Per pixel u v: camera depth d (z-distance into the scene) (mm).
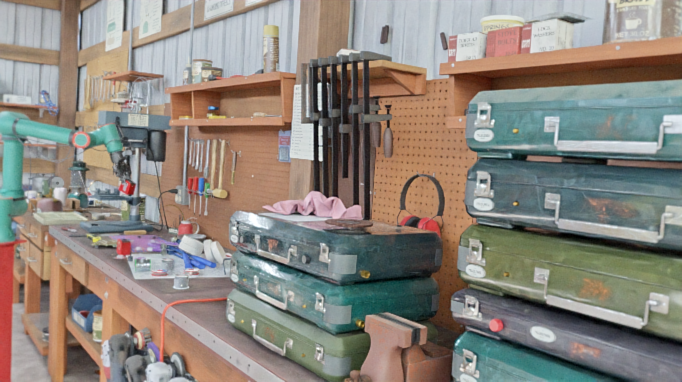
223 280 2296
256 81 2410
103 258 2570
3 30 5495
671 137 735
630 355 778
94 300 3408
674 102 733
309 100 2039
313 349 1349
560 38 1336
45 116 5737
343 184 2249
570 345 847
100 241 2888
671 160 749
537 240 907
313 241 1352
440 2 1968
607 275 802
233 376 1607
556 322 871
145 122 3398
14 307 4946
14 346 4035
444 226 1833
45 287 5670
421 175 1835
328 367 1303
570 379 850
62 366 3412
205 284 2211
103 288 2626
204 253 2839
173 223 3409
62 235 3149
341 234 1313
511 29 1435
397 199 2006
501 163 964
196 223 3265
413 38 2042
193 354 1824
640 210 771
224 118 2710
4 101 5388
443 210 1783
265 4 2851
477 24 1816
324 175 1994
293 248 1415
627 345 784
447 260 1821
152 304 2025
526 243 916
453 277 1800
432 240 1441
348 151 2030
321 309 1317
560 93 872
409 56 2057
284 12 2728
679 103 728
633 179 783
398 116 2008
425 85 1902
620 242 874
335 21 2231
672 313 733
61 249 3227
